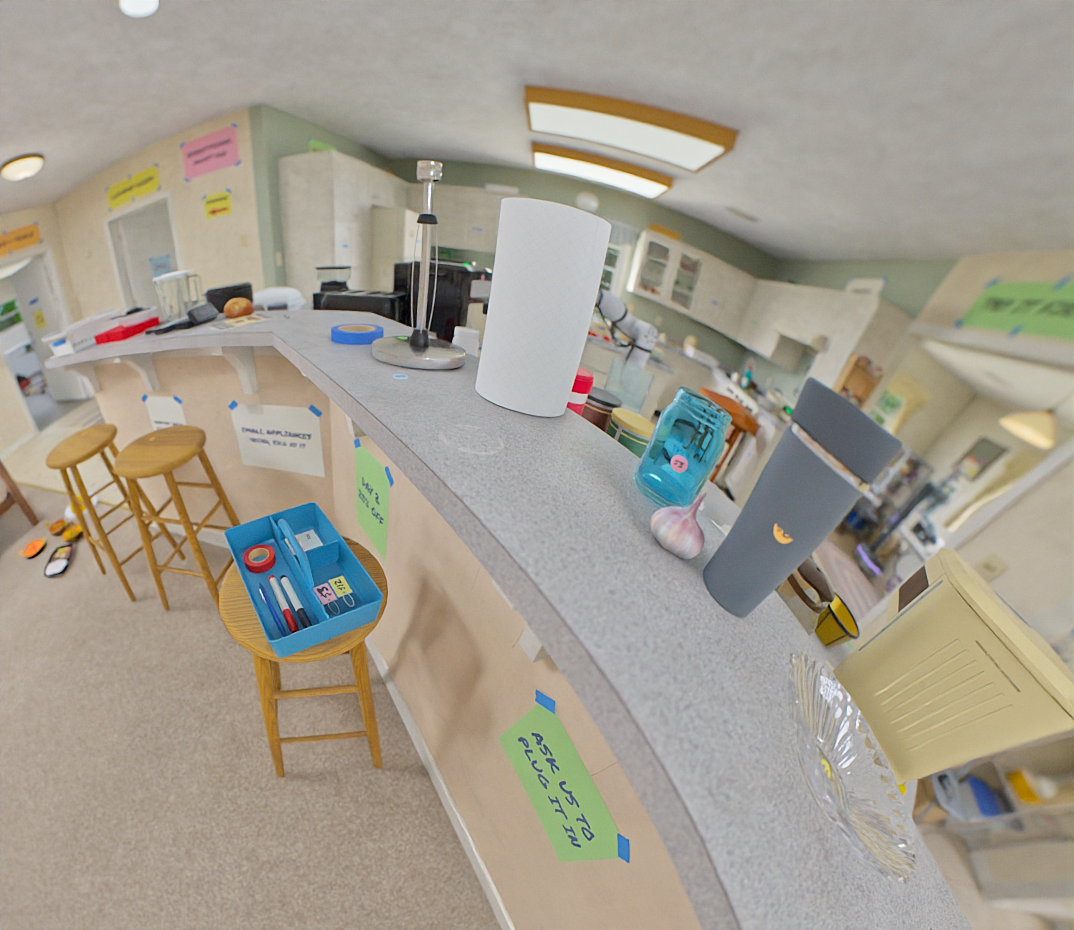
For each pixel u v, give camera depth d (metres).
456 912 0.956
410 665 1.121
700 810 0.162
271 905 0.983
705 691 0.208
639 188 1.350
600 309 0.877
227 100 0.892
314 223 1.896
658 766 0.187
